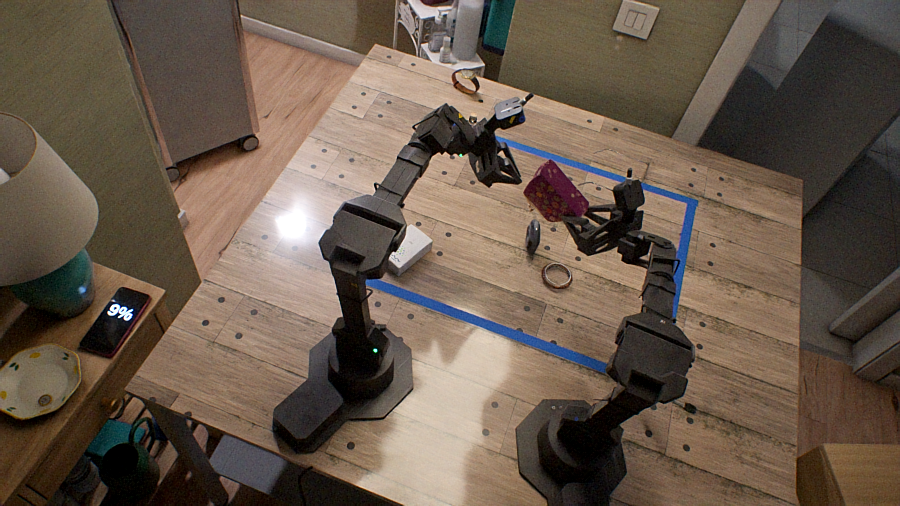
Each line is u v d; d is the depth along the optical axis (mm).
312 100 2909
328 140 1626
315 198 1511
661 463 1220
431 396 1251
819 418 2233
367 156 1608
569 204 1220
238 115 2514
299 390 1173
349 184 1548
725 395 1319
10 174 1184
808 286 2573
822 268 2636
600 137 1738
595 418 1004
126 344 1278
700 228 1582
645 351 840
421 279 1408
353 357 1192
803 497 1390
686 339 875
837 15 2161
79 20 1290
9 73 1176
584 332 1372
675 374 823
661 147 1740
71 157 1399
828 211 2834
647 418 1271
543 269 1444
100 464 1581
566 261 1479
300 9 2949
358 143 1631
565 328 1373
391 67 1819
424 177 1586
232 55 2301
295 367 1257
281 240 1431
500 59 2777
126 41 2018
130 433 1585
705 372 1345
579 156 1686
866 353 2316
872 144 2895
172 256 1944
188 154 2500
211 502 1870
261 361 1257
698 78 1695
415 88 1777
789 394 1335
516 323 1368
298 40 3079
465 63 2347
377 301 1364
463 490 1152
